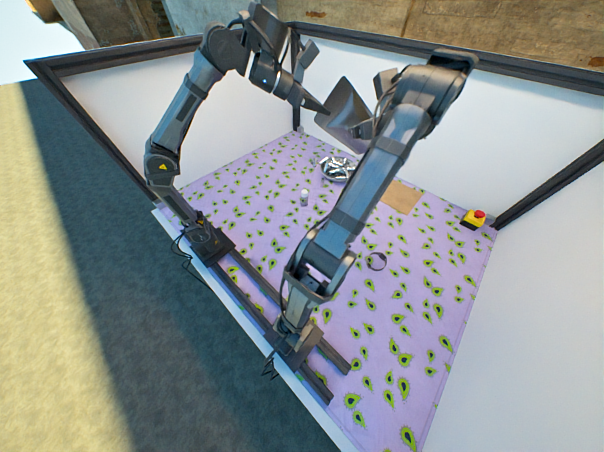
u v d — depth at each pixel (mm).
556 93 570
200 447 1003
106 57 575
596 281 367
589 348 310
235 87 935
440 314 652
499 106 666
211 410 1090
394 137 252
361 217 264
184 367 1208
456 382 508
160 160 408
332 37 862
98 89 618
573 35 601
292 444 1015
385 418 496
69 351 1248
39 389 1129
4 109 3430
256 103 1067
